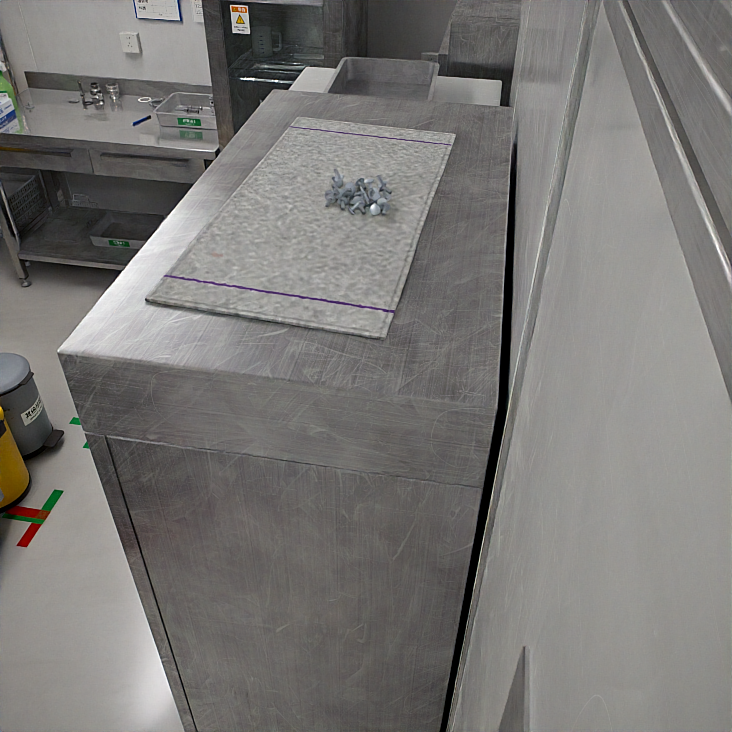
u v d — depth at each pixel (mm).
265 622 1102
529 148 945
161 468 906
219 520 955
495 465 837
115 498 969
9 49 3585
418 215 1058
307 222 1037
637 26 295
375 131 1306
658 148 221
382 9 3166
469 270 950
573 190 416
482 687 607
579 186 393
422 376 781
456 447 791
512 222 1142
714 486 144
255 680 1231
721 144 162
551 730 281
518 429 571
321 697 1228
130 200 4021
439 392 761
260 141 1273
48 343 3399
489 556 708
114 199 4035
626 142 277
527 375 552
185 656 1220
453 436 782
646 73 253
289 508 912
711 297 156
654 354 200
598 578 234
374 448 815
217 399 809
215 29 2770
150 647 2227
